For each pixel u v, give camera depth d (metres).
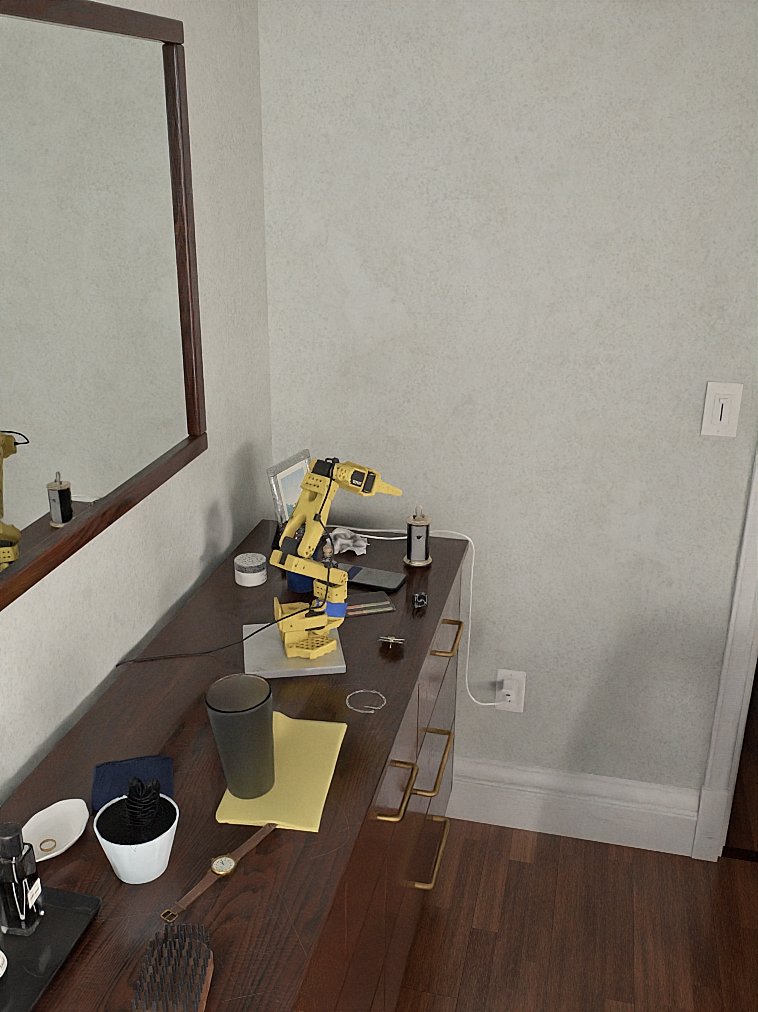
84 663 1.536
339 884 1.173
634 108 1.893
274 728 1.456
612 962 2.140
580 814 2.481
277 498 1.980
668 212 1.945
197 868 1.195
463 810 2.562
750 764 2.802
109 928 1.106
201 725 1.476
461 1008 2.027
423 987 2.075
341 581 1.645
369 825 1.380
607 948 2.176
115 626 1.628
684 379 2.054
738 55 1.821
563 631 2.328
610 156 1.933
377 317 2.160
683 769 2.385
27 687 1.382
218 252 1.906
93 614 1.550
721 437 2.079
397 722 1.486
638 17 1.836
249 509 2.217
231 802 1.307
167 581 1.815
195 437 1.829
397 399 2.217
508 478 2.223
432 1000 2.044
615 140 1.921
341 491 2.332
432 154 2.010
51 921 1.109
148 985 0.988
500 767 2.499
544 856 2.446
